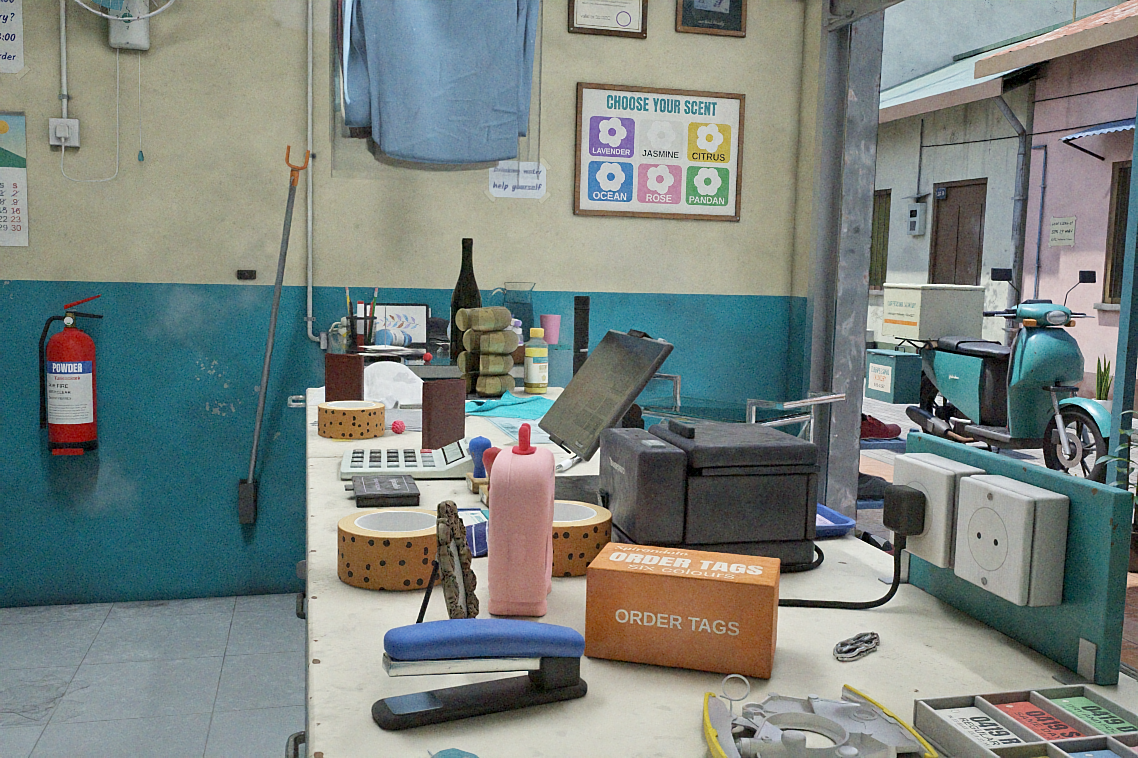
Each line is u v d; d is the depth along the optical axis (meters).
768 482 1.018
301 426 3.653
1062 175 8.982
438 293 3.722
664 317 3.943
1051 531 0.787
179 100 3.442
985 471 0.885
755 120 3.948
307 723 0.675
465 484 1.394
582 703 0.708
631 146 3.831
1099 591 0.761
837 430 3.758
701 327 3.984
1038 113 9.277
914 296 6.849
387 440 1.717
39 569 3.491
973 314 6.888
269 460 3.639
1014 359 5.981
